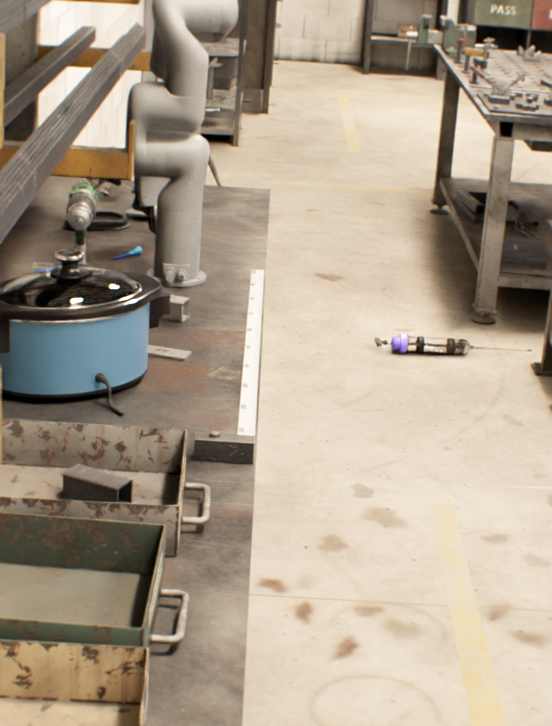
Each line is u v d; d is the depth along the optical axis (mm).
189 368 2555
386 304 5931
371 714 3117
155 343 2667
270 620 3472
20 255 3149
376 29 12275
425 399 4940
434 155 8915
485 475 4370
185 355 2602
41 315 2290
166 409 2367
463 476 4352
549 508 4176
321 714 3105
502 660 3362
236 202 3732
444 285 6249
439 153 7361
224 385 2488
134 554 1822
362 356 5310
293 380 5027
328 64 12332
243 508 2039
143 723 1413
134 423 2302
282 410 4757
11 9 1587
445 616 3544
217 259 3220
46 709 1530
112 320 2353
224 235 3416
